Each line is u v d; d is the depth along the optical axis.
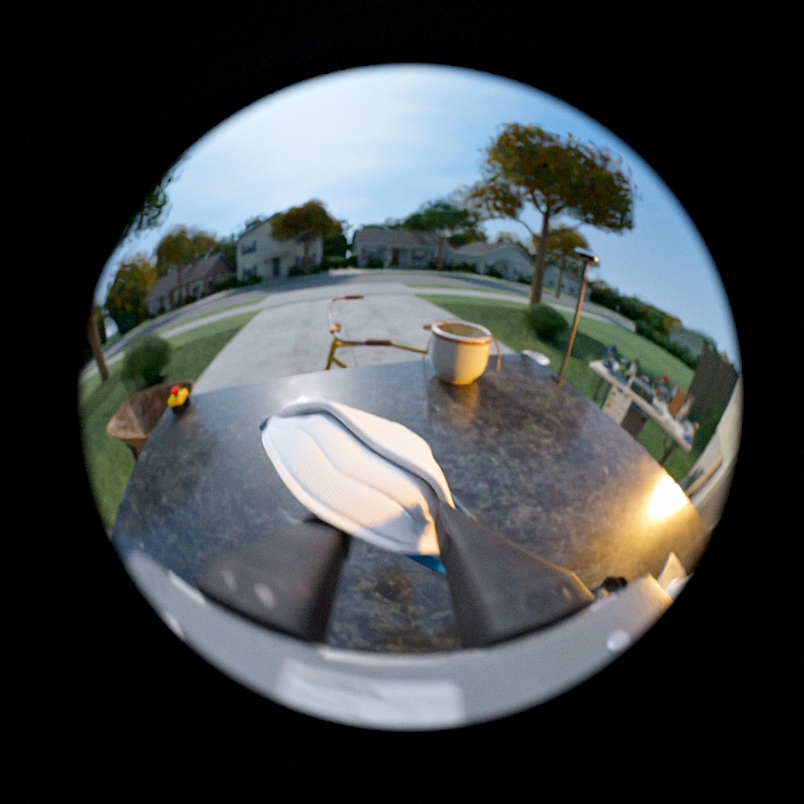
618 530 0.285
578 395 0.750
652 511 0.289
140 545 0.136
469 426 0.580
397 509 0.092
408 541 0.085
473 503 0.394
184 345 3.676
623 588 0.168
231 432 0.488
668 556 0.164
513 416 0.623
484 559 0.056
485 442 0.533
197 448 0.416
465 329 0.795
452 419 0.601
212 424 0.500
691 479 0.731
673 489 0.314
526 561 0.052
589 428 0.582
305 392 0.666
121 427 0.646
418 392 0.699
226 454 0.425
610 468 0.438
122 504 0.171
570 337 0.737
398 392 0.693
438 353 0.698
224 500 0.326
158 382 2.249
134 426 0.780
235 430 0.497
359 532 0.073
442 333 0.662
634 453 0.472
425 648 0.171
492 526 0.350
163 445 0.384
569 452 0.500
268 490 0.374
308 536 0.061
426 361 0.880
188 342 3.847
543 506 0.376
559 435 0.556
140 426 0.840
